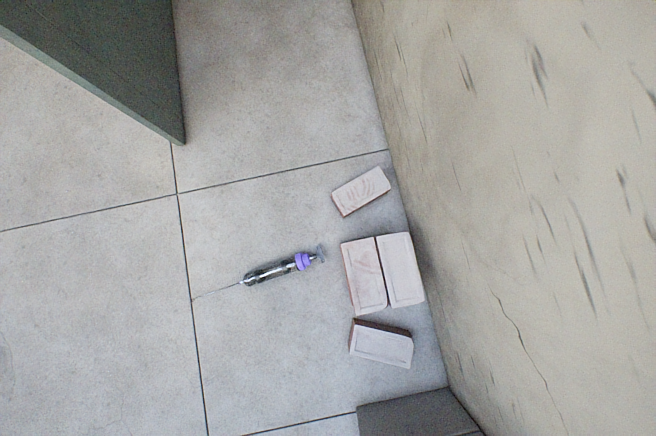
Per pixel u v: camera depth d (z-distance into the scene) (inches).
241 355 34.74
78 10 23.68
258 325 35.22
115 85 26.74
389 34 28.25
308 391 33.89
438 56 19.50
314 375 34.14
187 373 34.61
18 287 36.85
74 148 39.57
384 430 28.30
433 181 25.02
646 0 7.69
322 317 35.13
